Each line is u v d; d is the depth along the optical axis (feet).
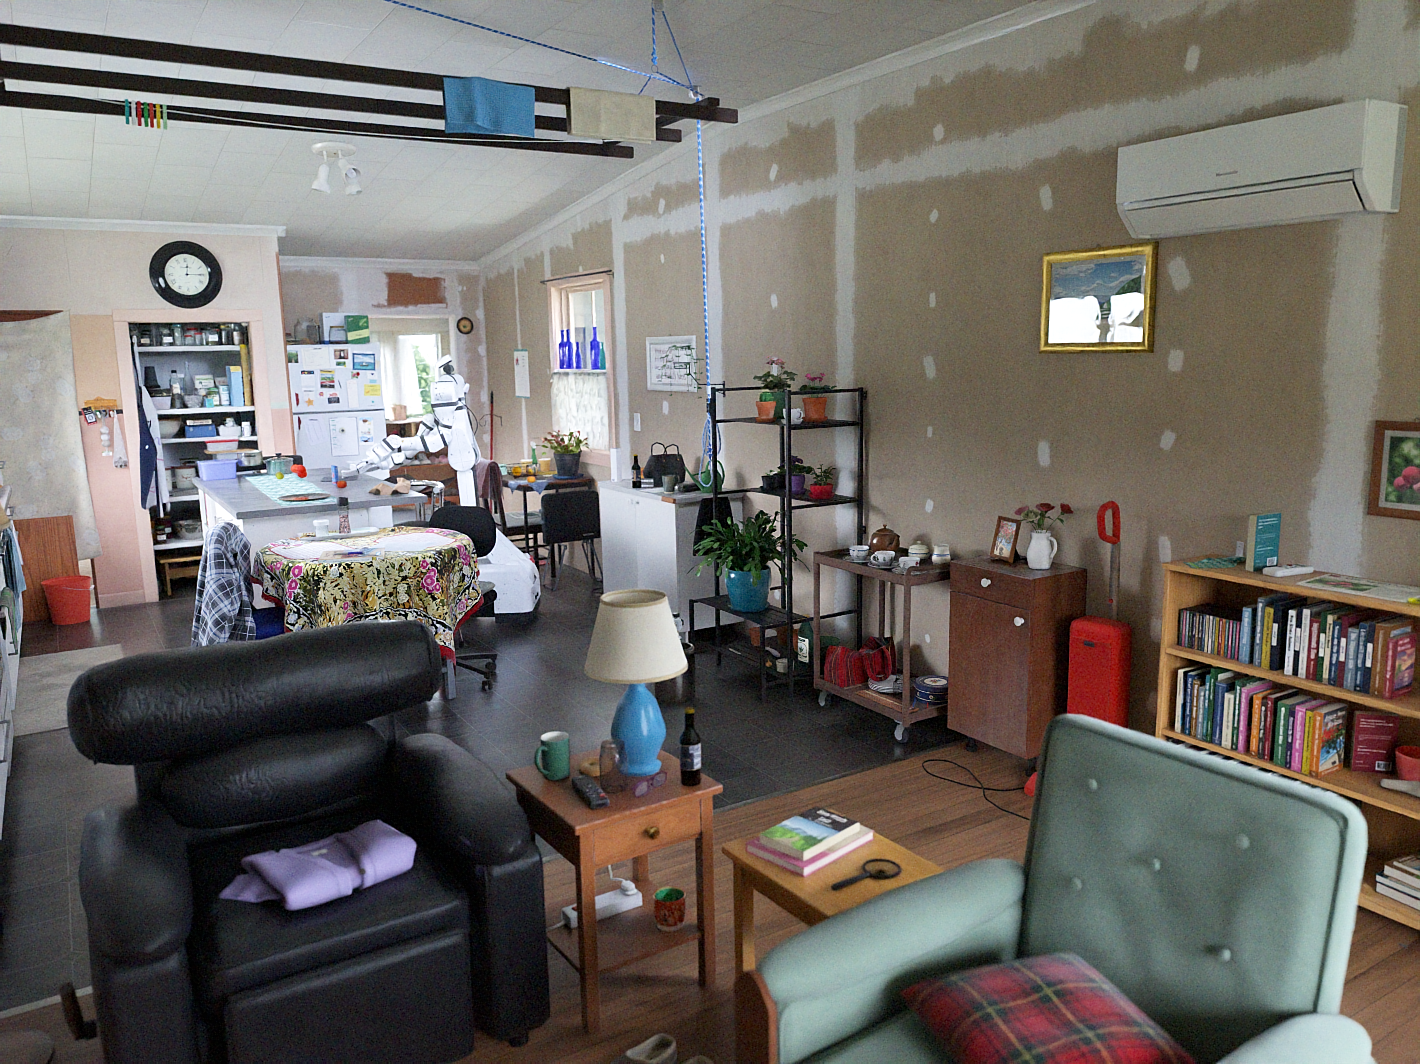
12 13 12.648
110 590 23.777
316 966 7.416
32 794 13.613
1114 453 12.904
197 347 24.586
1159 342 12.222
